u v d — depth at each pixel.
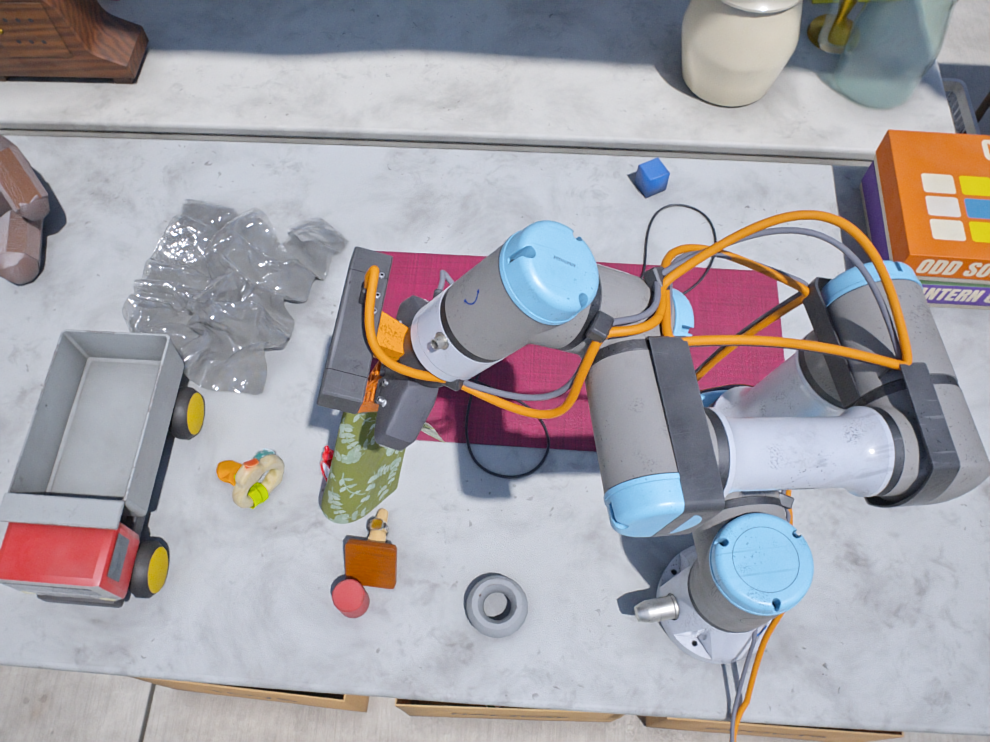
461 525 0.963
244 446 1.013
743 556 0.733
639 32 1.318
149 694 1.585
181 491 0.989
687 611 0.847
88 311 1.106
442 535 0.958
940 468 0.536
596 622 0.910
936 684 0.871
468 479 0.988
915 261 0.997
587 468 0.990
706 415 0.528
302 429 1.022
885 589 0.917
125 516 0.911
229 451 1.011
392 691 0.883
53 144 1.242
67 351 0.950
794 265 1.113
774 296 1.090
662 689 0.877
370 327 0.569
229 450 1.011
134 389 0.973
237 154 1.223
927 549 0.936
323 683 0.887
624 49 1.301
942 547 0.937
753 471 0.528
